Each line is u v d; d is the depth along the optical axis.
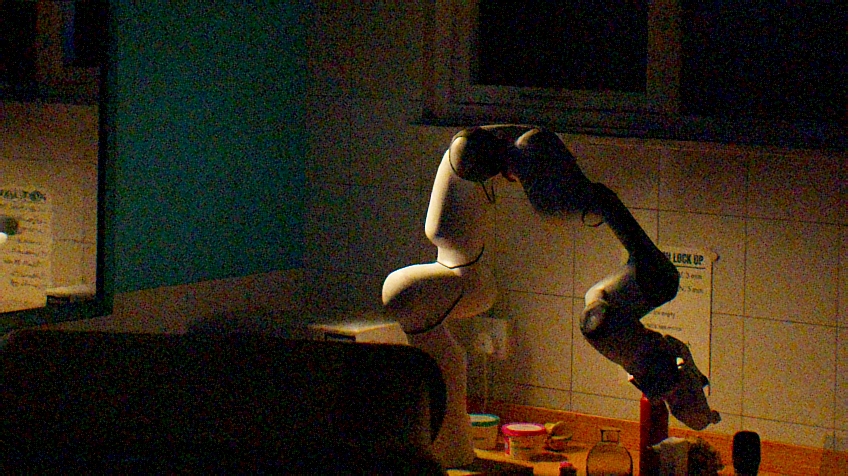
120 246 4.455
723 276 4.309
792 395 4.220
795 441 4.217
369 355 3.184
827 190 4.174
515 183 4.603
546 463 4.268
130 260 4.481
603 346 3.724
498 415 4.609
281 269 4.886
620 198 4.449
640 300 3.773
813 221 4.192
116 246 4.446
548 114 4.599
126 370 2.906
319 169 4.920
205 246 4.672
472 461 4.183
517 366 4.602
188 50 4.608
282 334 4.469
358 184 4.854
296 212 4.924
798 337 4.212
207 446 2.452
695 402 3.756
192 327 4.645
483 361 4.654
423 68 4.745
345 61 4.874
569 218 3.889
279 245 4.877
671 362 3.767
